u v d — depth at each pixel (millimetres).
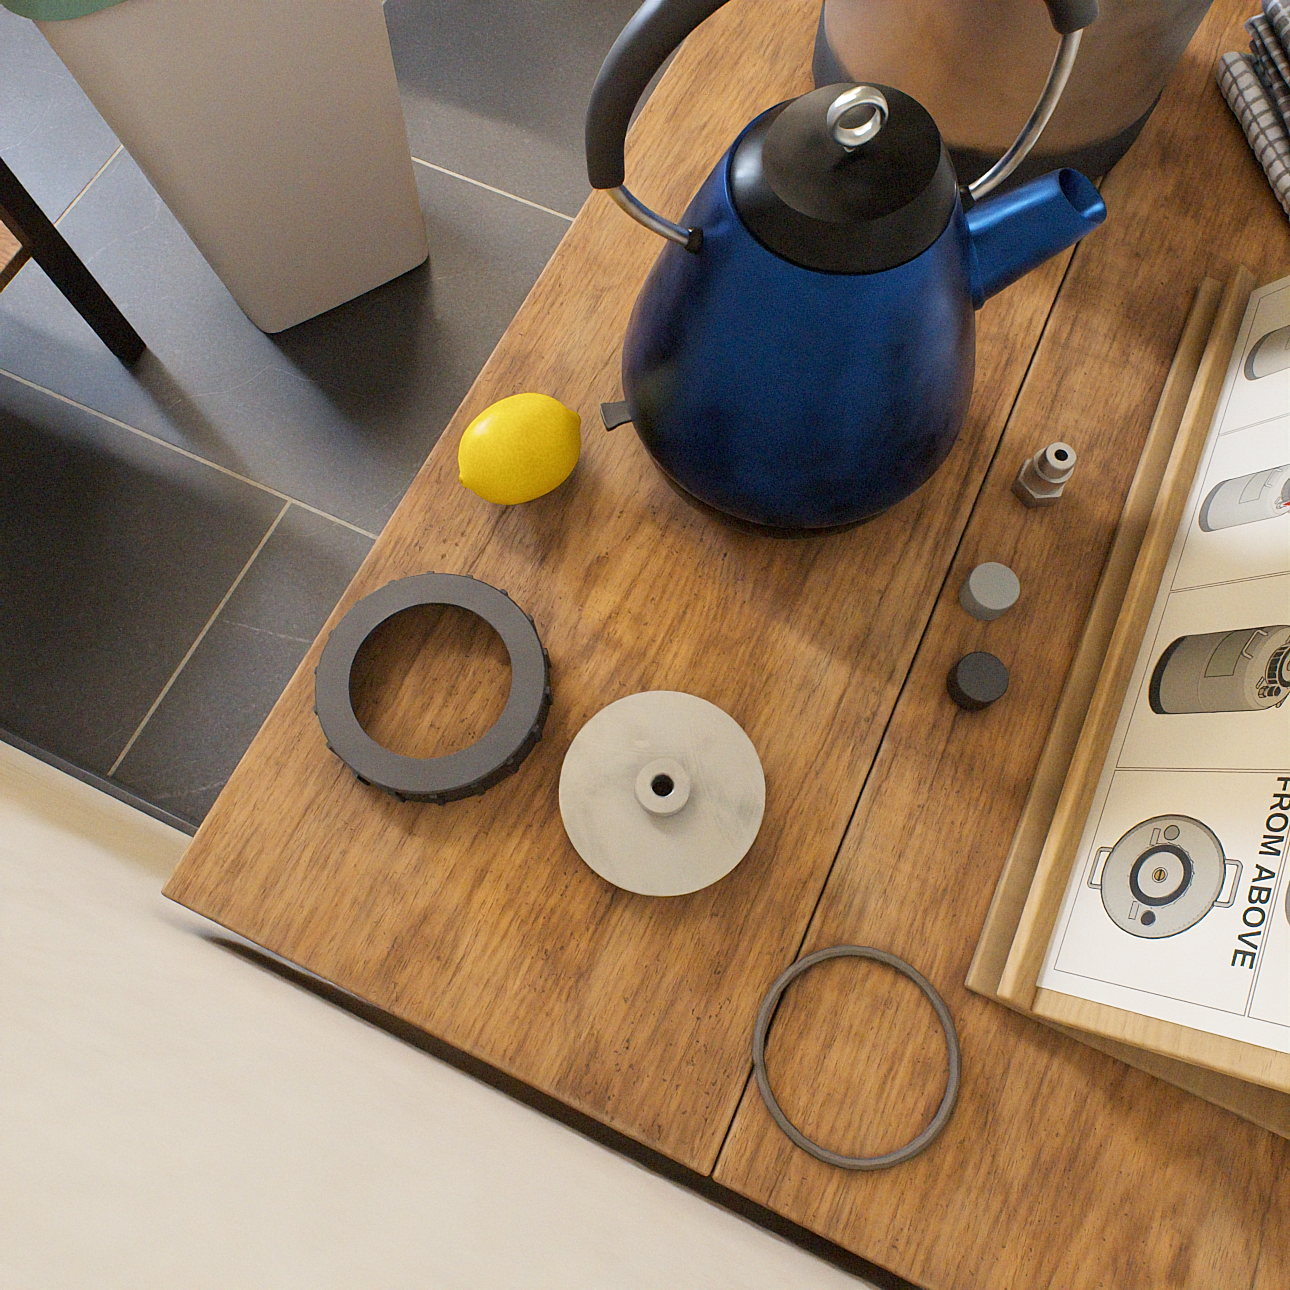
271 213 1229
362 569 522
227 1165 209
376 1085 347
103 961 331
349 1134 273
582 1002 450
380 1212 225
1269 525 465
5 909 336
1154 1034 380
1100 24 489
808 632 512
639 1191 386
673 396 450
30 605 1281
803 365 401
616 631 511
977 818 480
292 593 1291
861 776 487
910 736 494
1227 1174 429
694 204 417
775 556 527
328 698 471
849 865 472
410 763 461
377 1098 329
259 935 459
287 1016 388
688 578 522
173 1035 285
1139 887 419
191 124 1070
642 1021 448
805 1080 440
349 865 470
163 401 1387
